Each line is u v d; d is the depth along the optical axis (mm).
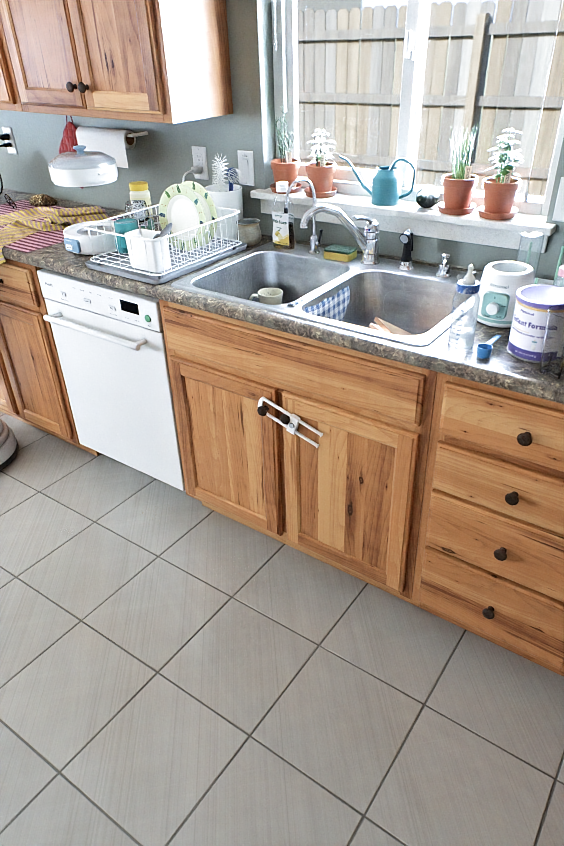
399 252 2054
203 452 2122
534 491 1435
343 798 1496
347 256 2013
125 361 2167
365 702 1702
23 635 1927
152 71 1908
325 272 2062
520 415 1370
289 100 2128
